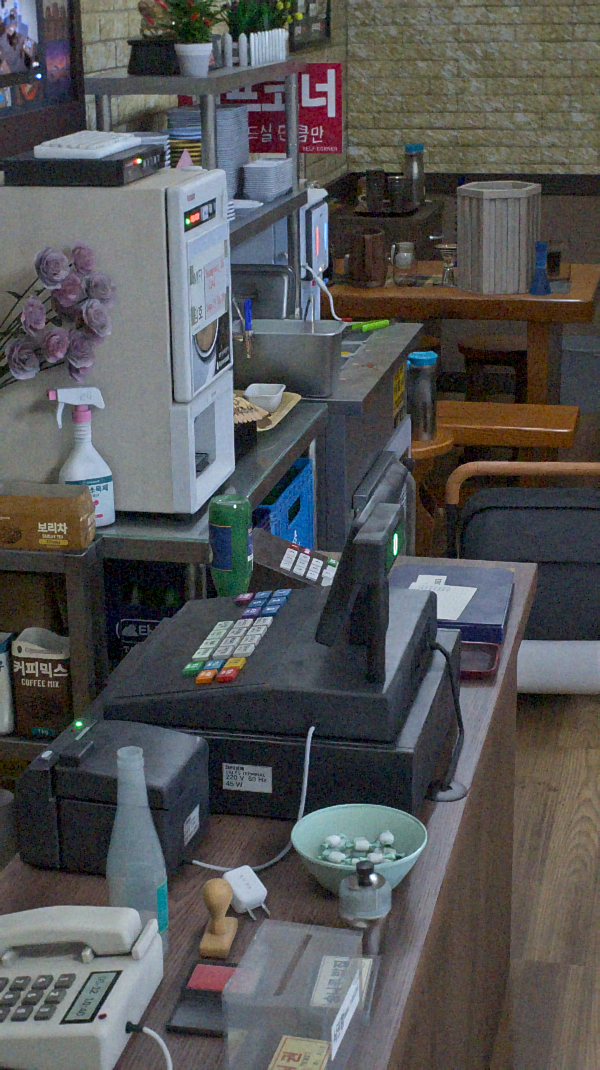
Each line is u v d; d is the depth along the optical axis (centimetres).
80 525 295.1
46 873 201.7
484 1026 277.1
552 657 408.4
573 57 698.8
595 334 729.8
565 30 696.3
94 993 167.4
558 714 427.8
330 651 219.9
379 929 183.0
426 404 498.5
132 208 296.4
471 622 267.3
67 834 199.4
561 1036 299.9
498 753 275.6
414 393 498.5
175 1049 168.6
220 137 444.5
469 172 721.2
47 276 290.1
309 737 206.3
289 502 369.4
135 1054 167.9
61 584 332.6
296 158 469.6
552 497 424.8
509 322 736.2
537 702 434.9
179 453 308.0
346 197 732.9
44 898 196.3
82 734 205.8
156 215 295.9
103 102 392.4
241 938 187.6
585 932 331.8
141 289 300.4
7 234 302.7
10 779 348.1
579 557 409.3
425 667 230.9
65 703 306.3
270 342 395.6
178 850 199.1
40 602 328.7
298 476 377.1
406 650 220.1
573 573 408.6
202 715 212.7
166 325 301.4
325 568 290.8
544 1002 309.8
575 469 423.5
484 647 263.2
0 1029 164.6
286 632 227.5
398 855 198.5
